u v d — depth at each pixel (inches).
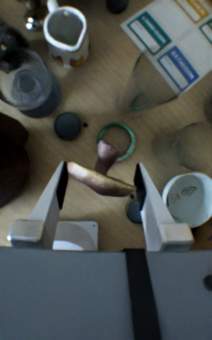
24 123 12.56
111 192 4.69
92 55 12.24
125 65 12.47
